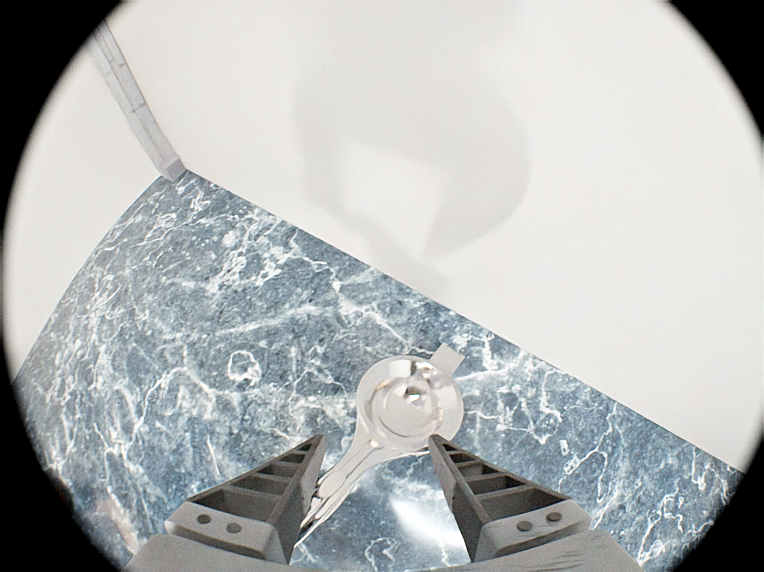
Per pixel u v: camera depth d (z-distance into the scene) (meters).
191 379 0.236
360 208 0.224
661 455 0.180
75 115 0.191
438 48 0.090
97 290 0.289
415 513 0.185
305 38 0.111
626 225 0.103
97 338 0.250
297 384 0.239
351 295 0.282
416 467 0.205
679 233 0.083
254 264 0.302
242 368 0.245
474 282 0.216
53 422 0.177
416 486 0.197
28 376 0.201
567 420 0.216
